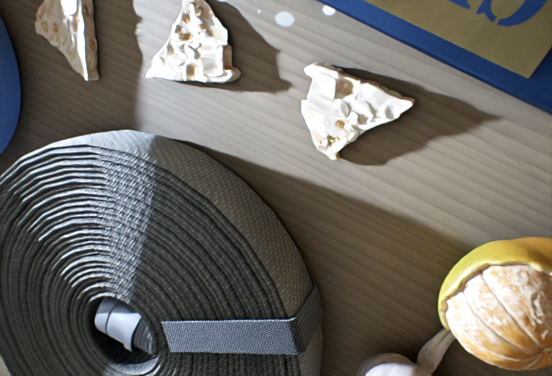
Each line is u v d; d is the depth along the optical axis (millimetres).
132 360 360
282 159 297
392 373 266
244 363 302
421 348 300
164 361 330
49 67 348
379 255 291
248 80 290
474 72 230
